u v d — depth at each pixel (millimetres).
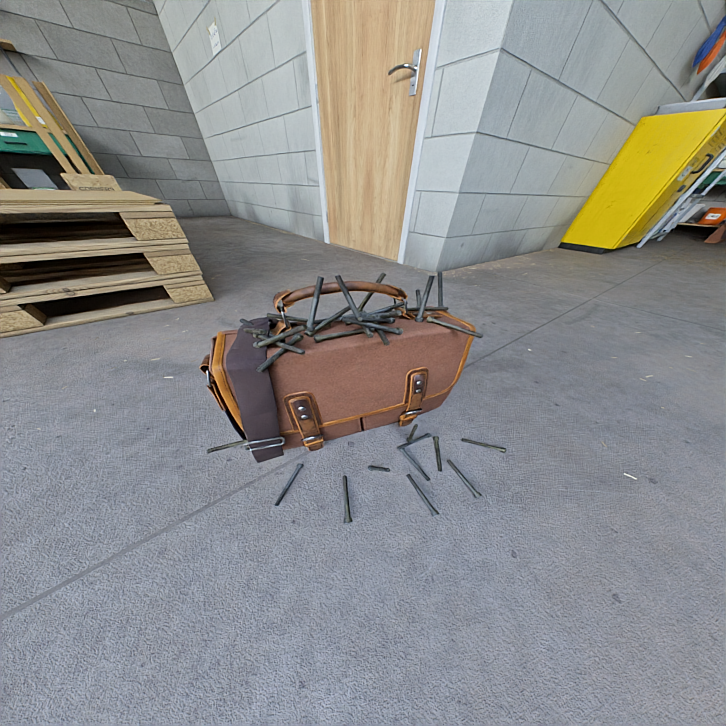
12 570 331
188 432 520
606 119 1498
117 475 440
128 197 844
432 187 1297
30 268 934
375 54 1167
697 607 323
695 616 316
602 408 619
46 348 752
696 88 1880
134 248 827
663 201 1996
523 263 1853
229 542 364
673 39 1355
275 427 347
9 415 541
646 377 731
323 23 1268
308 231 2394
